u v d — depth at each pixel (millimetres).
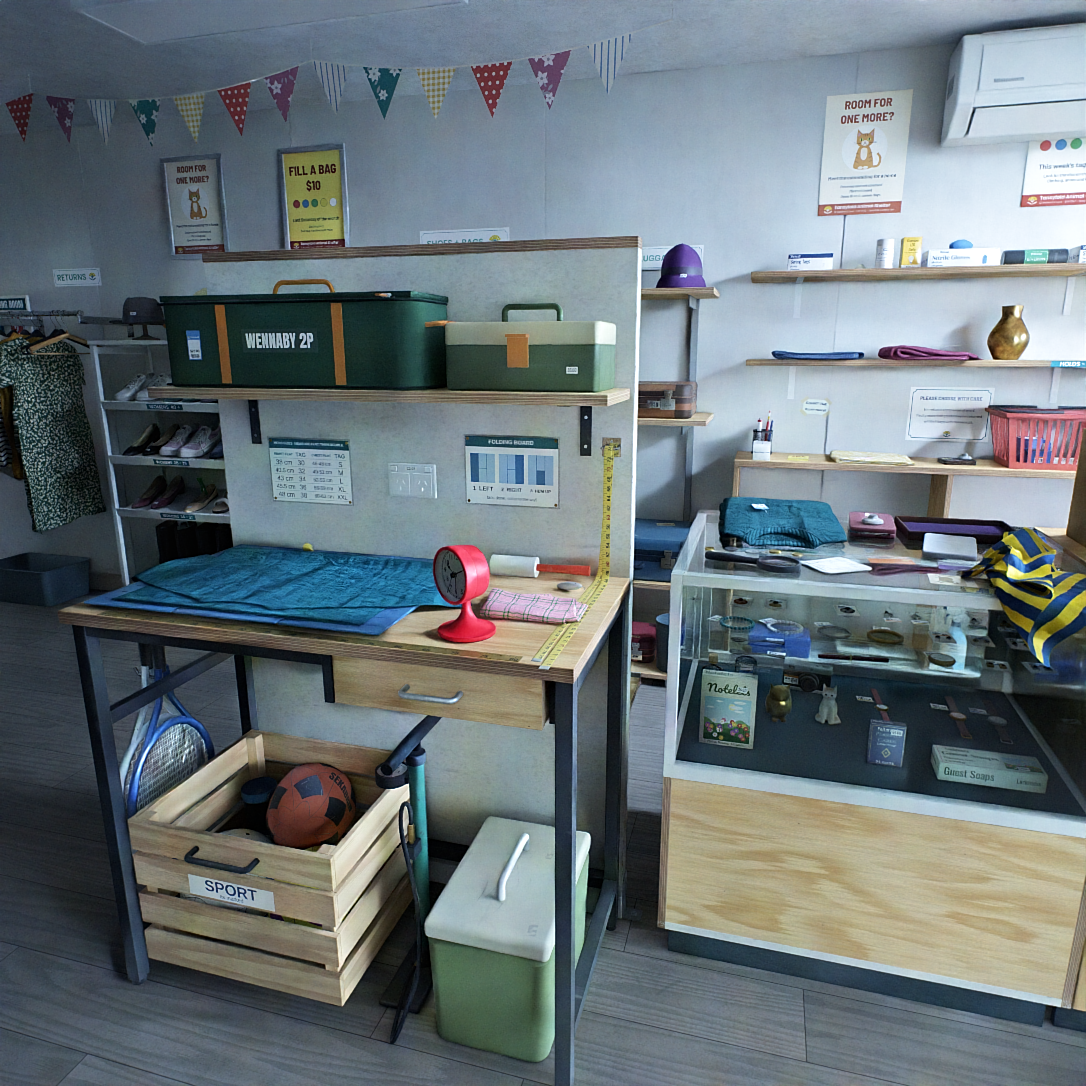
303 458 1783
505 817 1865
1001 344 2738
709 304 3143
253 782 1891
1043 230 2775
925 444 3044
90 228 3856
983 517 3048
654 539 2968
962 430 2994
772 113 2922
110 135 3705
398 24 2565
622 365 1537
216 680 3174
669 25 2574
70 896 1919
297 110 3424
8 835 2160
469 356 1427
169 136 3622
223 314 1514
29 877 1988
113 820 1550
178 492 3890
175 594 1469
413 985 1506
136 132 3664
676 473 3340
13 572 4069
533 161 3200
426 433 1687
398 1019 1556
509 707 1239
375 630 1294
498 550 1705
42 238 3947
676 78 2984
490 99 2558
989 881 1456
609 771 1706
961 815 1441
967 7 2439
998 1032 1535
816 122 2890
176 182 3663
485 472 1668
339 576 1569
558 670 1177
